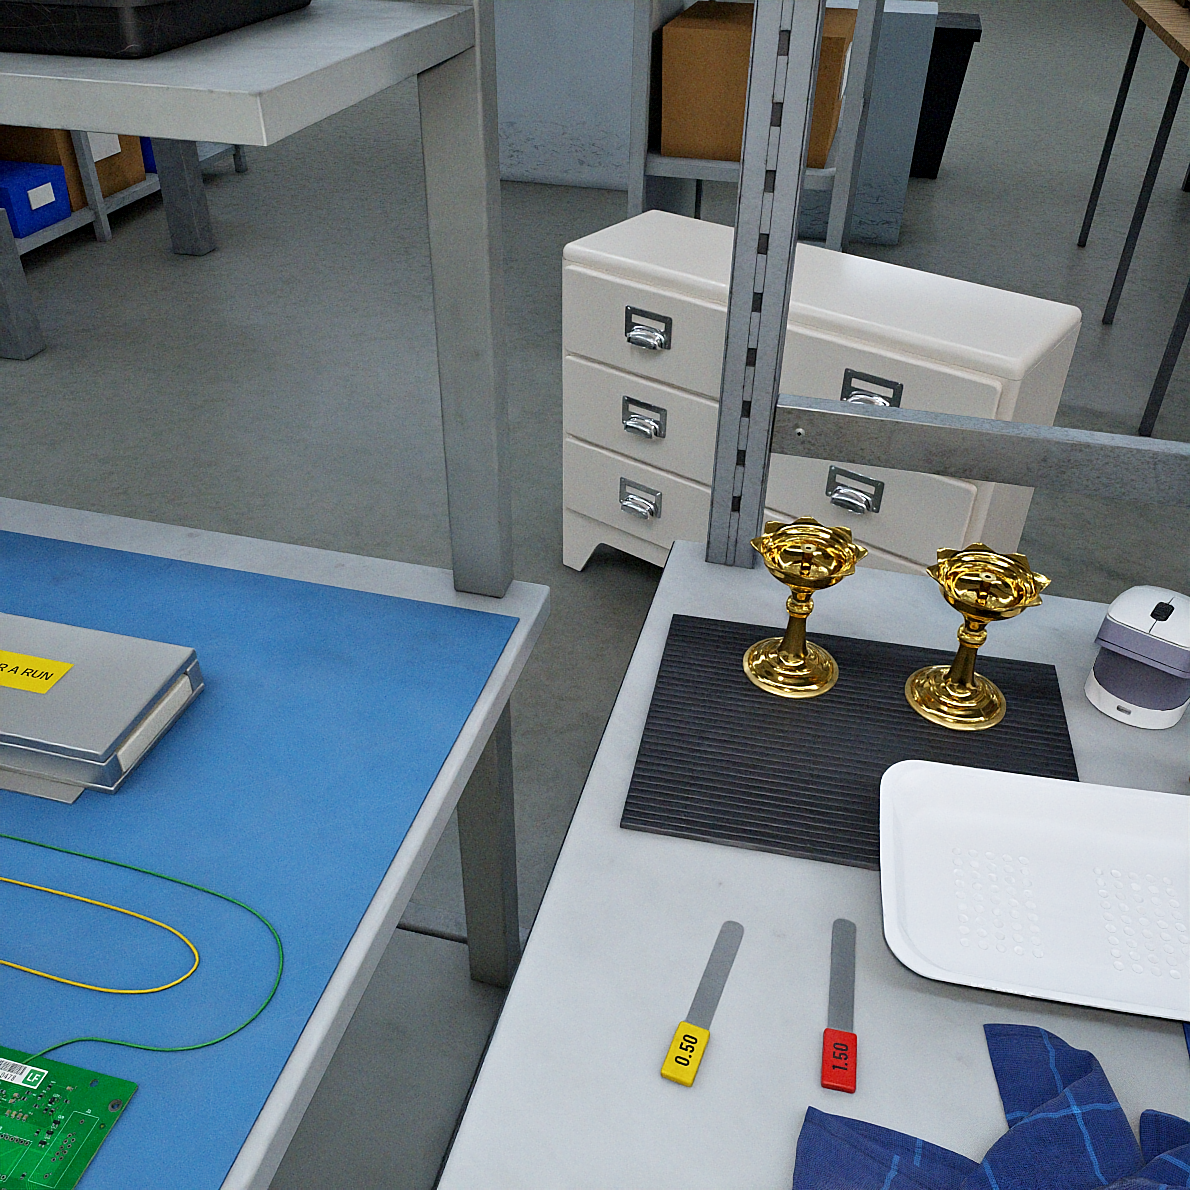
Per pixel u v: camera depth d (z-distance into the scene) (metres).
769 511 2.035
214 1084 0.511
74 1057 0.521
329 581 0.848
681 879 0.613
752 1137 0.494
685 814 0.647
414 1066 1.000
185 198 4.006
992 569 0.700
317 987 0.554
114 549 0.876
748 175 0.700
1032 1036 0.535
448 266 0.689
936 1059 0.527
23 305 3.284
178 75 0.431
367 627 0.798
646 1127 0.497
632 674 0.759
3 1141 0.486
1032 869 0.614
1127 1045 0.534
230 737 0.701
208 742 0.697
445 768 0.684
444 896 1.712
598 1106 0.505
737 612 0.820
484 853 0.960
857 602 0.833
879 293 1.867
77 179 4.139
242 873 0.612
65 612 0.807
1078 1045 0.534
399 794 0.663
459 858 1.775
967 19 4.967
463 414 0.747
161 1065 0.518
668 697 0.733
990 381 1.661
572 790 1.902
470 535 0.804
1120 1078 0.520
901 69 4.008
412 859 0.627
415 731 0.708
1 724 0.657
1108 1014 0.548
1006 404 1.675
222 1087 0.510
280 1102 0.506
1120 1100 0.511
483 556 0.812
